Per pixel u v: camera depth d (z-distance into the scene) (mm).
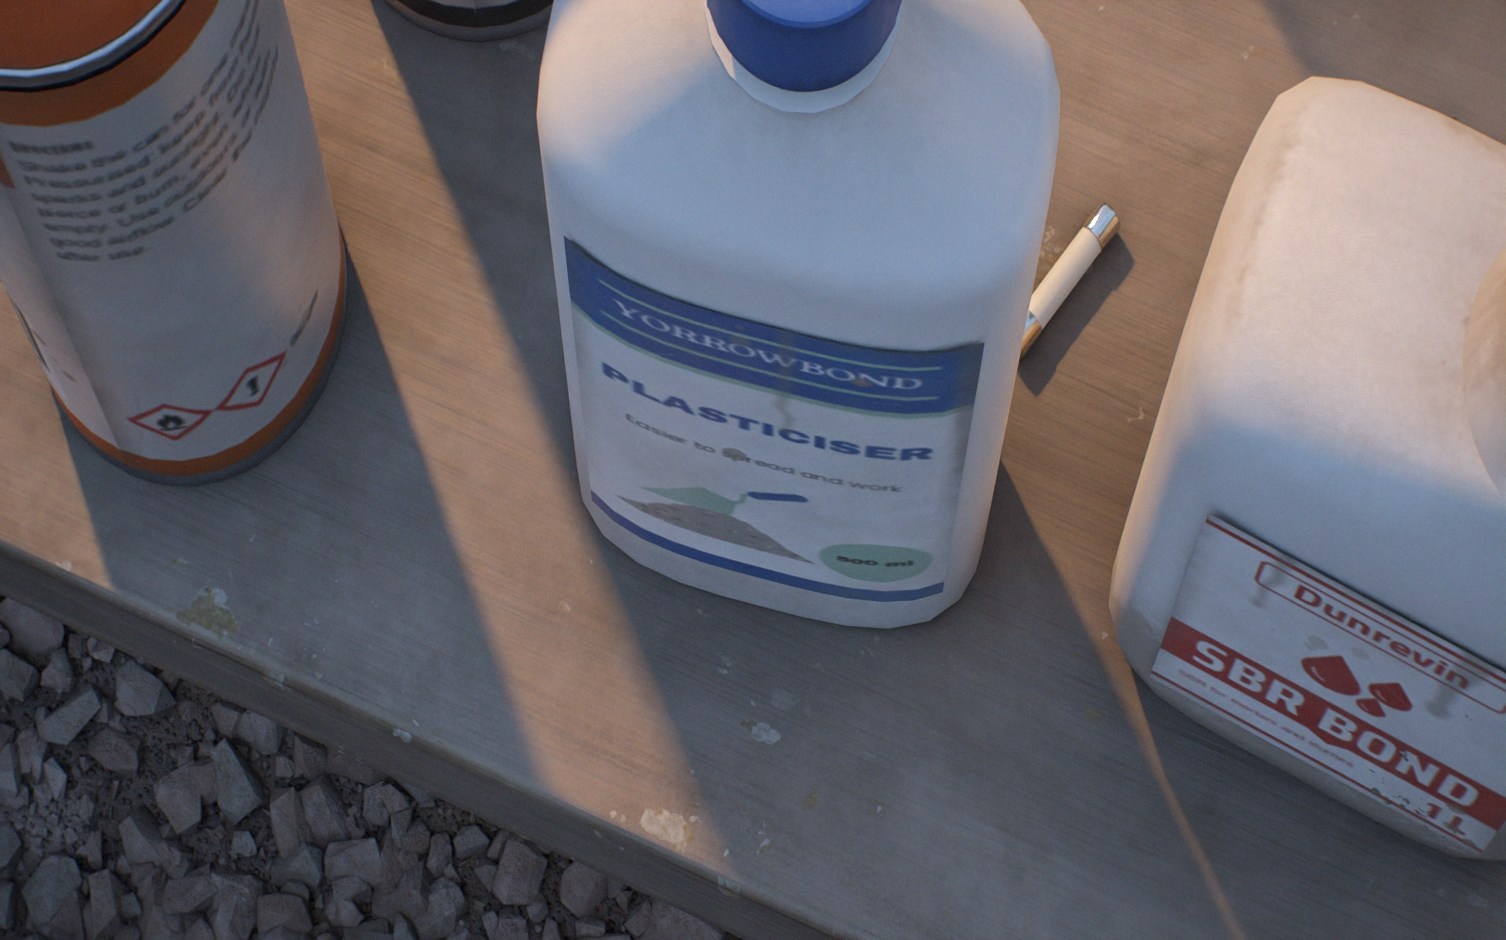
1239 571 572
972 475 594
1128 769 654
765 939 673
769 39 475
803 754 655
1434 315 531
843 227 509
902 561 621
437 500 668
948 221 510
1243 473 543
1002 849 650
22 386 674
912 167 505
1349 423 528
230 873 1454
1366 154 541
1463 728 580
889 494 589
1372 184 539
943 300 518
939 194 508
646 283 536
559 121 520
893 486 586
